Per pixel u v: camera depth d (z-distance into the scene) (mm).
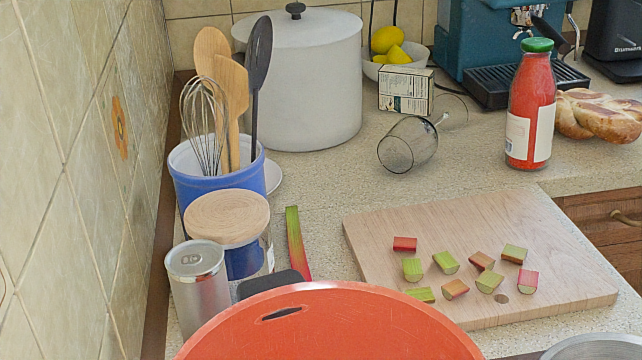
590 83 1323
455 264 773
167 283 805
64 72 511
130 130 776
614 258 1157
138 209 763
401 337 521
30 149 408
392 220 885
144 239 778
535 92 946
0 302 330
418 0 1429
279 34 1036
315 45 1005
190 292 595
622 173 1017
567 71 1299
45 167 434
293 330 537
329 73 1043
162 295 776
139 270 720
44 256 408
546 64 940
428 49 1347
